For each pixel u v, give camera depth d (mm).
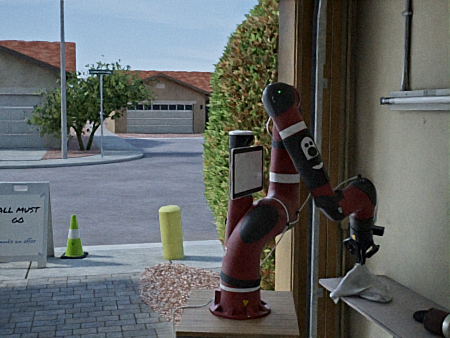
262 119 4088
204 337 1775
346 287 2032
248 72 4270
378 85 2330
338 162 2526
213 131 4409
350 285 2045
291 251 2543
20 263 6038
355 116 2528
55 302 4819
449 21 1879
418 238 2071
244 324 1835
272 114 1858
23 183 5976
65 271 5747
